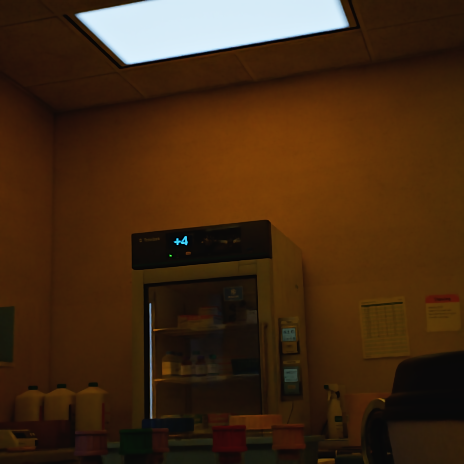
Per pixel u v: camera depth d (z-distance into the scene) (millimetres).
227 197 4258
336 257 4023
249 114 4316
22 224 4238
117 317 4307
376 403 698
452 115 3995
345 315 3953
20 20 3637
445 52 4069
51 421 3618
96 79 4244
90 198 4498
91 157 4548
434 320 3824
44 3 3500
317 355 3954
